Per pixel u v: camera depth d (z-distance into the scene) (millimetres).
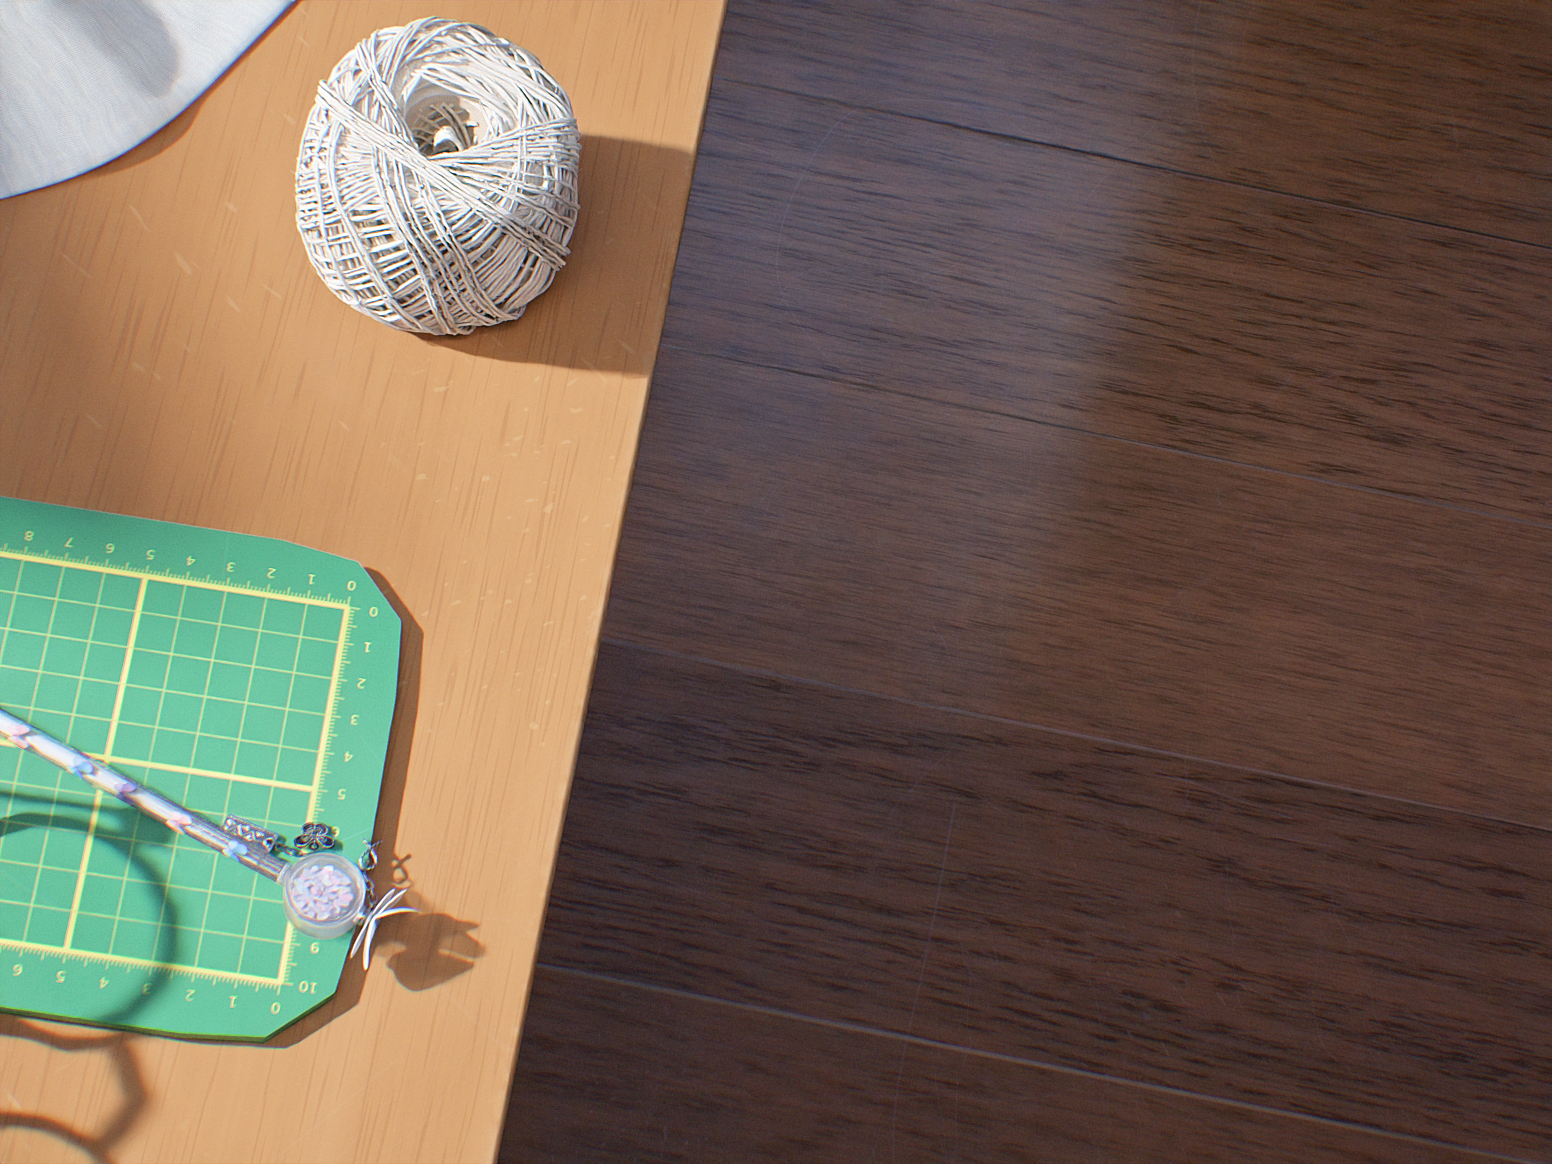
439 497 981
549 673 960
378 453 986
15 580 949
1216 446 1907
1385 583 1879
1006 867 1773
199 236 1012
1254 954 1767
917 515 1864
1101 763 1808
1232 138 2007
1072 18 2034
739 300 1914
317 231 992
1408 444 1923
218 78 1039
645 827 1759
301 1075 897
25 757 925
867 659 1819
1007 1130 1707
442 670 956
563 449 994
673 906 1741
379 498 979
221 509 971
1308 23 2053
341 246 991
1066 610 1848
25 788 921
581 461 992
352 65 985
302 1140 889
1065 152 1988
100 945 903
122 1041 896
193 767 930
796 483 1864
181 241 1011
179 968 903
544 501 985
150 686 939
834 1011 1725
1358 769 1824
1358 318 1959
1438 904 1793
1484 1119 1740
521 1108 1682
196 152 1026
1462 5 2074
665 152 1046
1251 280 1962
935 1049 1722
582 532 982
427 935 919
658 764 1777
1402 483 1911
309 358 997
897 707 1808
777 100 1980
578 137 989
